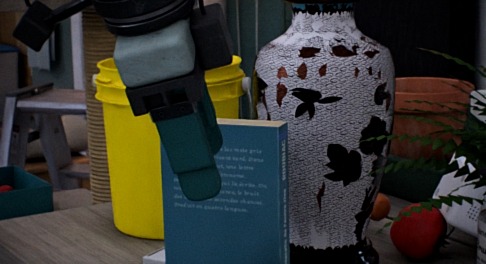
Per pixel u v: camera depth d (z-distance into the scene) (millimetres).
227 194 946
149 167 1213
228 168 941
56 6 1537
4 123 2622
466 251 1169
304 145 1001
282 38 1032
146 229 1234
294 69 991
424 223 1117
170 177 962
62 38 5072
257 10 5028
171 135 732
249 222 944
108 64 1293
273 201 932
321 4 1007
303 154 1004
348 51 995
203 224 960
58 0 1532
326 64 984
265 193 933
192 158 742
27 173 2017
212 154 750
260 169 931
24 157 2679
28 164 3245
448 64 3223
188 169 746
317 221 1031
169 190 965
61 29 5070
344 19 1018
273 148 923
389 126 1032
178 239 971
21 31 740
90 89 1709
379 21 3475
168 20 702
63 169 2862
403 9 3370
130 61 694
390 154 1385
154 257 1128
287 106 998
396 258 1152
